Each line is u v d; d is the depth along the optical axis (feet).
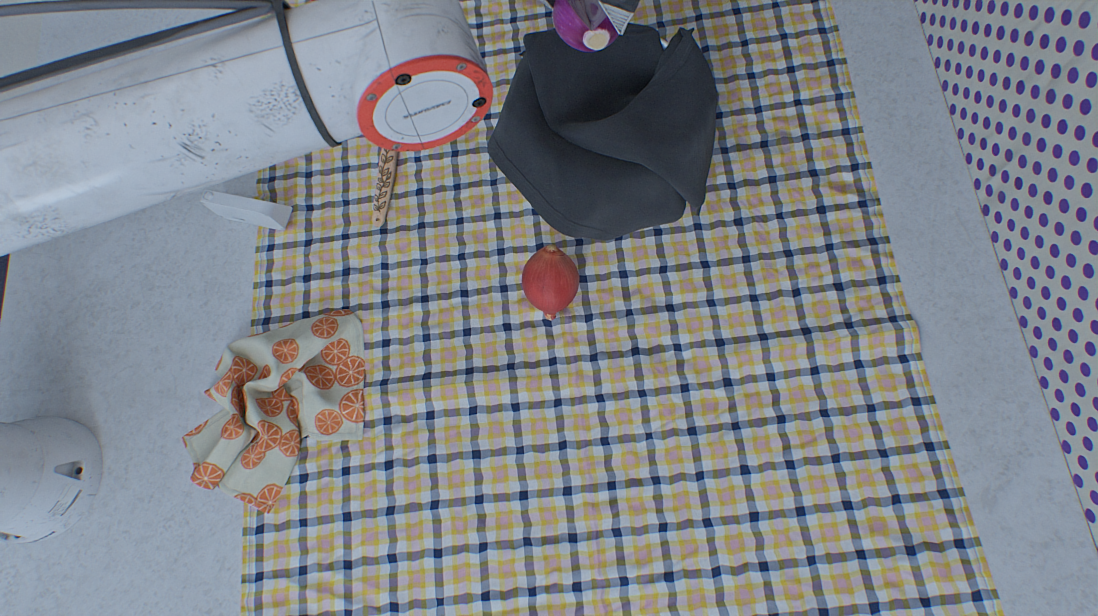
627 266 2.908
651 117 2.542
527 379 2.788
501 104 3.200
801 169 2.966
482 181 3.091
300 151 1.340
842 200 2.907
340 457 2.779
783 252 2.863
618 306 2.859
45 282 3.142
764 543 2.541
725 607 2.490
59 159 1.209
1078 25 2.216
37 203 1.236
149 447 2.868
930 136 2.959
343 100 1.264
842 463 2.598
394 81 1.211
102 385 2.969
